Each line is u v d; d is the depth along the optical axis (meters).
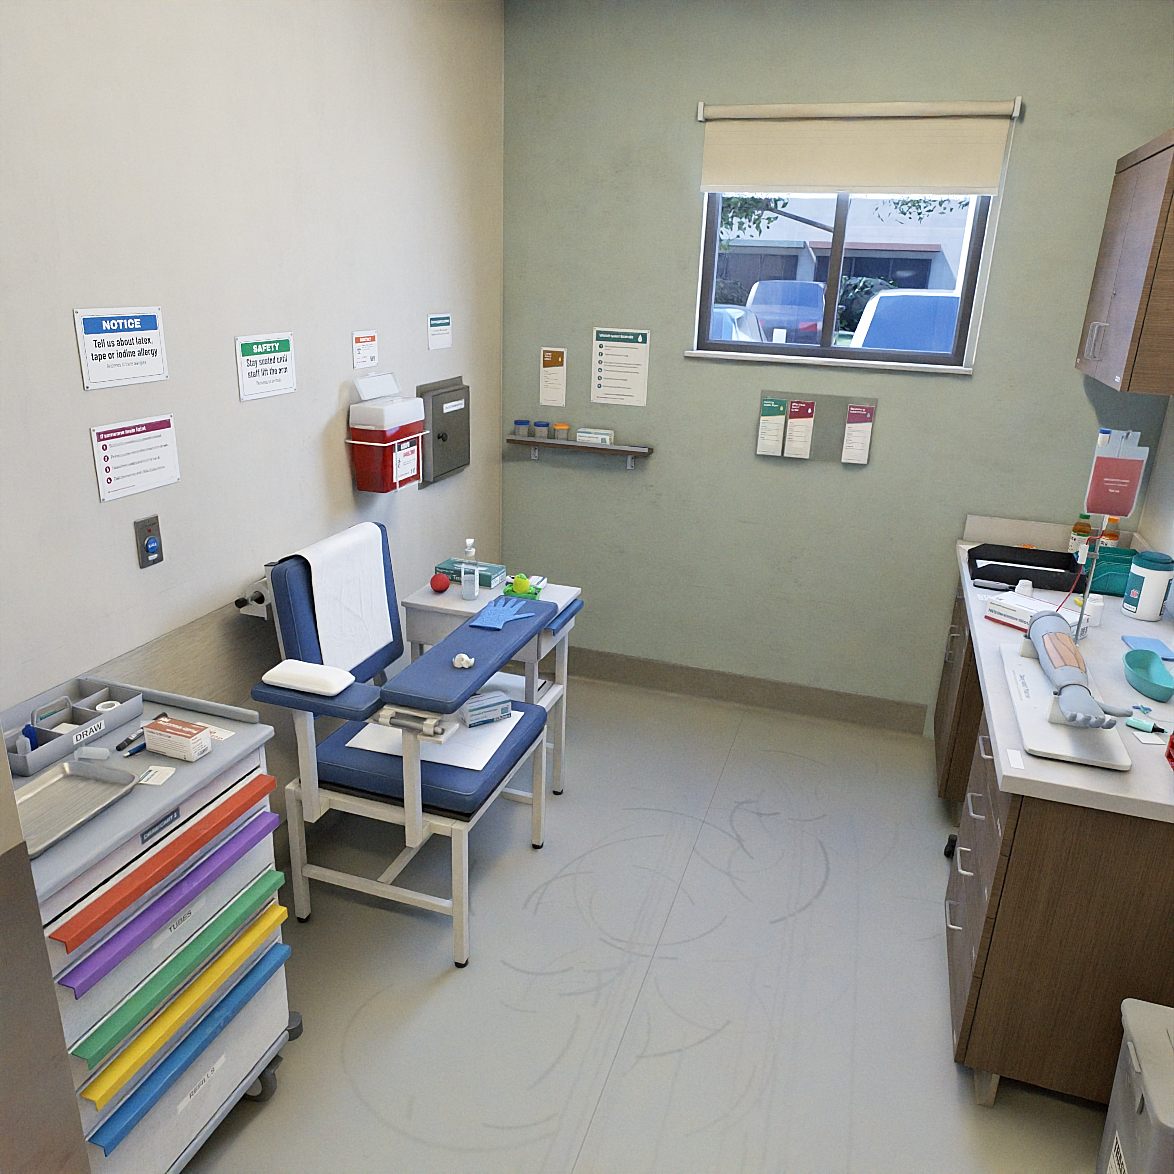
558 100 3.470
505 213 3.667
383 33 2.725
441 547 3.568
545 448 3.919
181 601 2.242
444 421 3.348
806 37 3.146
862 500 3.558
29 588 1.828
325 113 2.516
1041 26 2.928
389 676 3.308
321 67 2.472
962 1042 2.065
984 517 3.414
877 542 3.589
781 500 3.660
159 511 2.133
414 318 3.128
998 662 2.363
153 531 2.116
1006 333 3.224
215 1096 1.775
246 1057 1.858
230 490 2.357
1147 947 1.859
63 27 1.731
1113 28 2.871
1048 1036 1.991
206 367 2.214
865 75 3.124
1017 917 1.930
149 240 1.996
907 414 3.410
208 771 1.620
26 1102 0.980
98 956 1.413
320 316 2.620
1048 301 3.153
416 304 3.128
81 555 1.938
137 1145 1.580
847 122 3.173
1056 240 3.092
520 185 3.614
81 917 1.372
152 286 2.021
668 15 3.262
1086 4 2.875
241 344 2.316
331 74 2.517
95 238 1.863
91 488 1.939
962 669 2.996
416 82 2.935
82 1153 1.069
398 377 3.081
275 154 2.345
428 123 3.040
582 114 3.458
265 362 2.414
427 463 3.312
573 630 4.144
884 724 3.803
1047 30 2.926
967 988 2.049
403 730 2.173
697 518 3.796
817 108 3.151
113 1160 1.528
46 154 1.733
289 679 2.203
